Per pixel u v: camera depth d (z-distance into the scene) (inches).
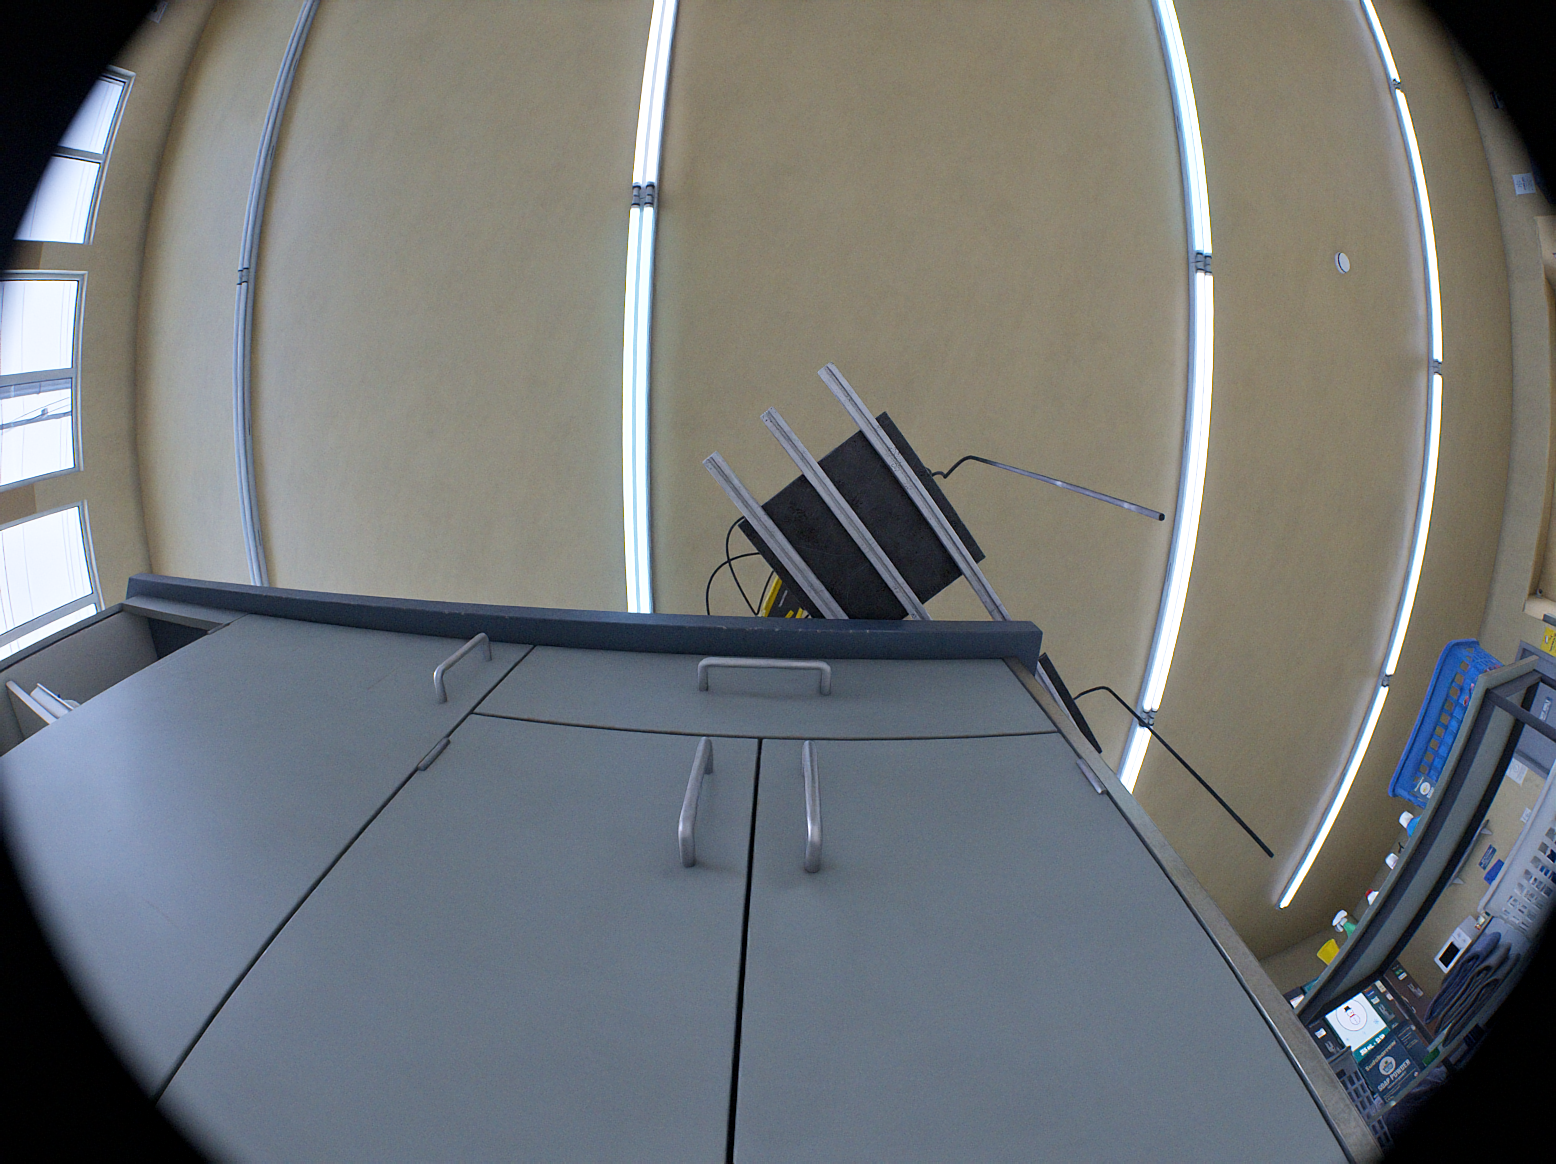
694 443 94.49
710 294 88.35
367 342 87.99
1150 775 113.28
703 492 96.54
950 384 92.27
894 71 77.62
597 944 10.64
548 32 73.29
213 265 79.71
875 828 15.31
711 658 23.10
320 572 99.47
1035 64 76.05
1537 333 66.71
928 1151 6.07
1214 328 88.52
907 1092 7.37
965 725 20.97
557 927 10.93
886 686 24.21
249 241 76.92
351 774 14.76
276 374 88.25
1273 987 7.50
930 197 84.10
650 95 77.01
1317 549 99.98
